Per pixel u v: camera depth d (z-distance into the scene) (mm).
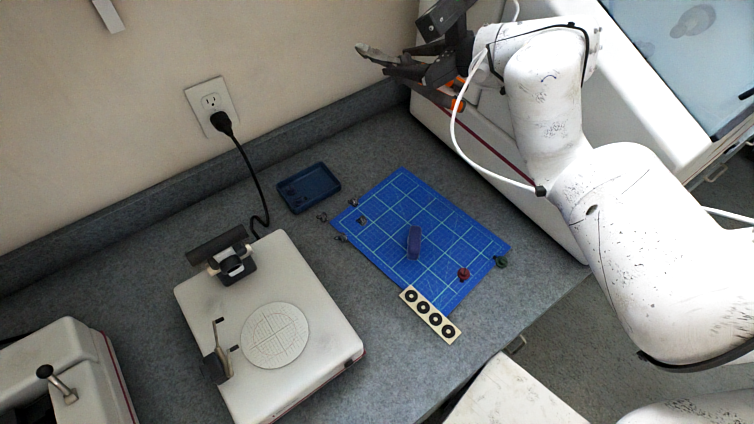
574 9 550
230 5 633
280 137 864
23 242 696
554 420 772
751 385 1492
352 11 779
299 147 921
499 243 792
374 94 952
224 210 839
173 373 654
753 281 228
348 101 917
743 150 2176
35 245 698
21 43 510
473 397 795
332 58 828
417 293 731
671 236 254
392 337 689
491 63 481
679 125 529
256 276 672
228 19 646
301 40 755
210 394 636
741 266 233
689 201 274
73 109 599
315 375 584
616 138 564
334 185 873
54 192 668
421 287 738
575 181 320
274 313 631
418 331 695
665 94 540
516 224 822
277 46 733
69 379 543
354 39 829
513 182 437
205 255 450
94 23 542
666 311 239
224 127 728
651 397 1467
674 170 520
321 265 767
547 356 1549
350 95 929
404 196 858
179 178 785
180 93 683
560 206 341
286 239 715
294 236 804
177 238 800
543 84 389
